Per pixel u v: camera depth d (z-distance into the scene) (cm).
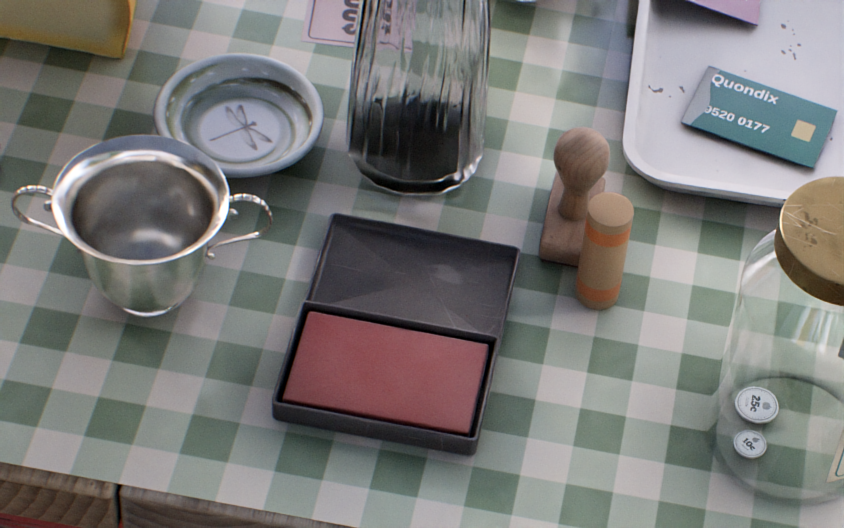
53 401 111.4
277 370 114.6
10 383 111.7
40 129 122.8
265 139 123.5
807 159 129.0
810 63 134.7
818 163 129.4
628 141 125.8
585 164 117.4
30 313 114.7
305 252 119.9
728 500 113.4
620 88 131.2
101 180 113.6
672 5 136.3
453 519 110.3
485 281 120.0
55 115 123.6
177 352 114.4
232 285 117.7
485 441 113.6
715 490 113.6
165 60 127.5
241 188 122.1
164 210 116.5
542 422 114.8
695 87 132.0
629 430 115.3
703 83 131.9
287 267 119.0
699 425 116.1
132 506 109.3
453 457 112.7
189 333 115.3
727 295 122.1
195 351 114.6
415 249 120.7
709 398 117.4
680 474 114.0
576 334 118.9
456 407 113.0
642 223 124.6
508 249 121.2
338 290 118.2
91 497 108.5
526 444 113.8
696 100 130.9
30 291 115.6
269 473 110.5
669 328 120.0
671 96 131.2
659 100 130.9
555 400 115.9
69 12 124.6
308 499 109.8
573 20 134.4
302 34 130.3
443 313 118.2
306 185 122.9
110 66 126.6
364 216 122.1
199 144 122.5
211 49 128.5
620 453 114.3
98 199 114.2
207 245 113.3
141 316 115.4
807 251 101.9
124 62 126.9
